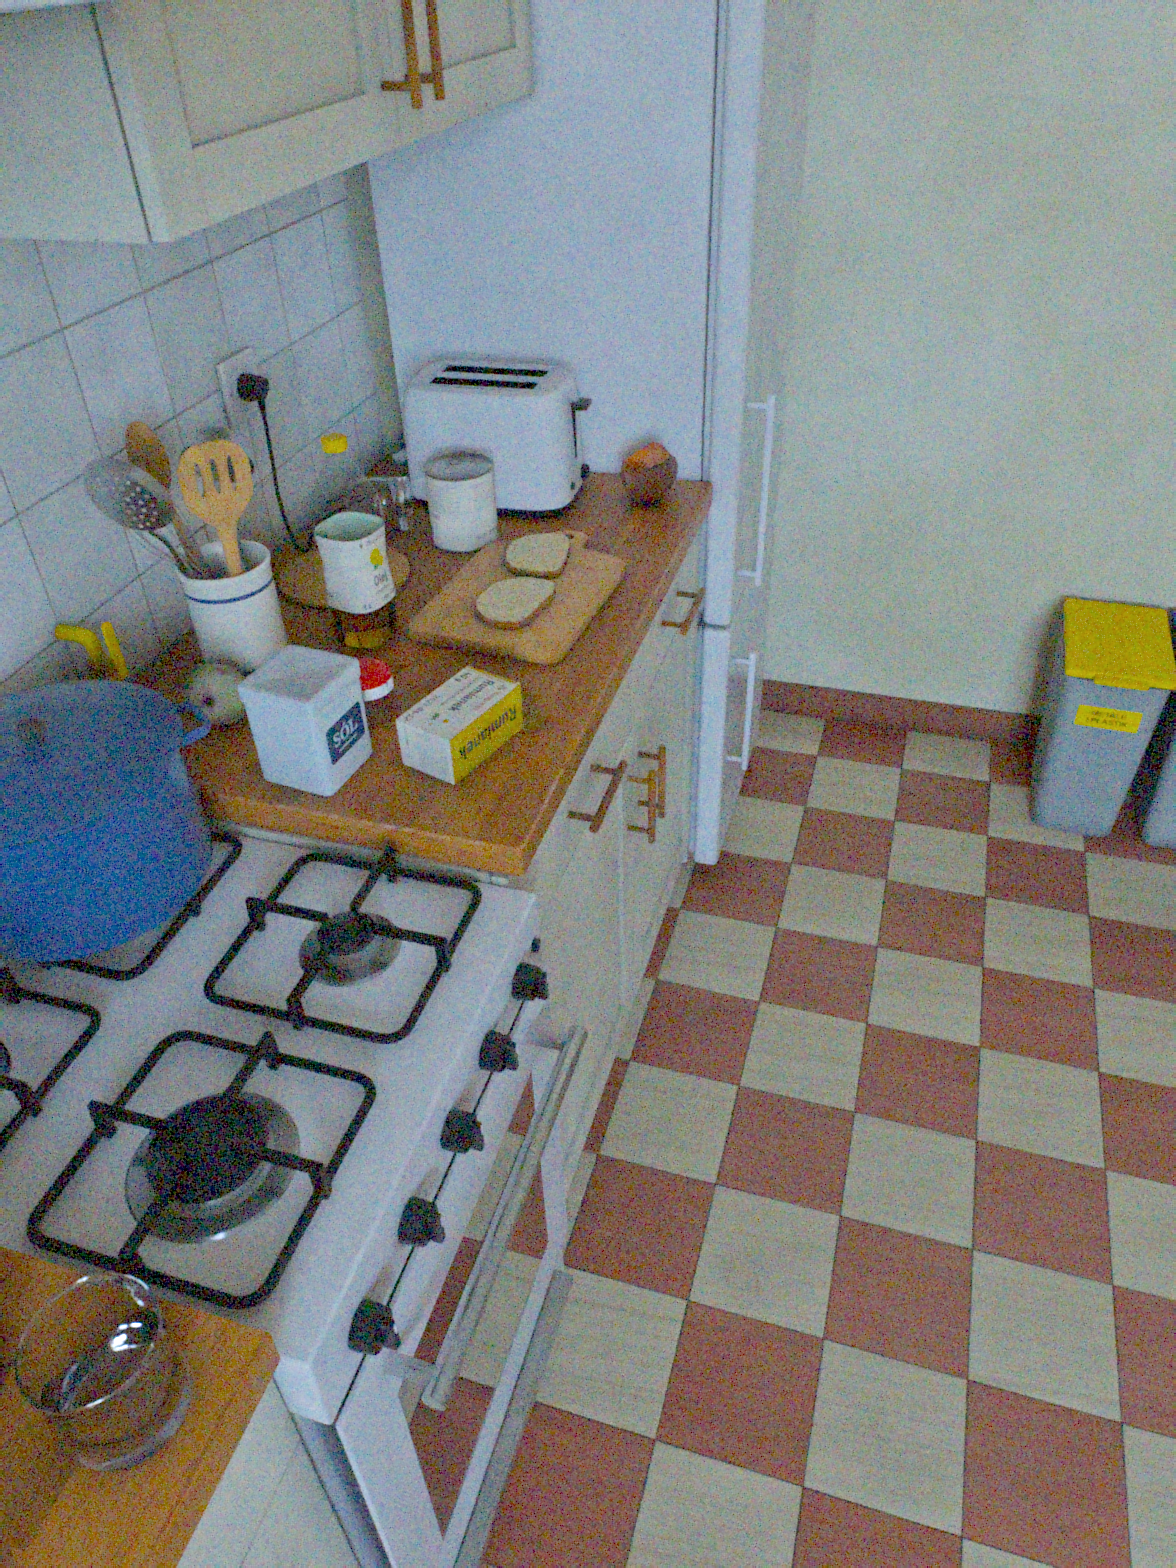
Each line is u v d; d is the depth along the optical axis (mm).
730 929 2270
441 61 1191
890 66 1980
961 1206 1774
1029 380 2223
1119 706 2229
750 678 2093
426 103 1265
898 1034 2046
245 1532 806
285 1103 958
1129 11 1838
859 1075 1979
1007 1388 1556
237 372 1507
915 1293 1666
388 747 1278
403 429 1952
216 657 1363
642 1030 2074
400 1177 901
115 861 1002
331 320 1735
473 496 1608
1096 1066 1974
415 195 1701
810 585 2637
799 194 1969
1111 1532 1415
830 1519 1438
